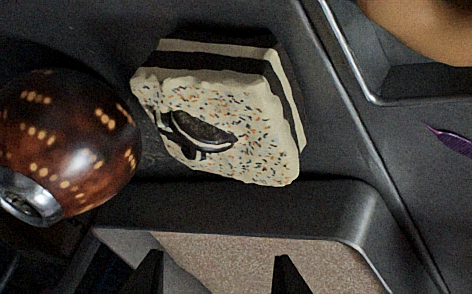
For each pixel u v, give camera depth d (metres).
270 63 0.297
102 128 0.361
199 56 0.310
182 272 0.574
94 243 1.156
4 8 0.377
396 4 0.235
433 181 0.361
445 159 0.341
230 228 0.407
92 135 0.358
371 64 0.287
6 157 0.356
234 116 0.308
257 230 0.394
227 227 0.409
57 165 0.353
